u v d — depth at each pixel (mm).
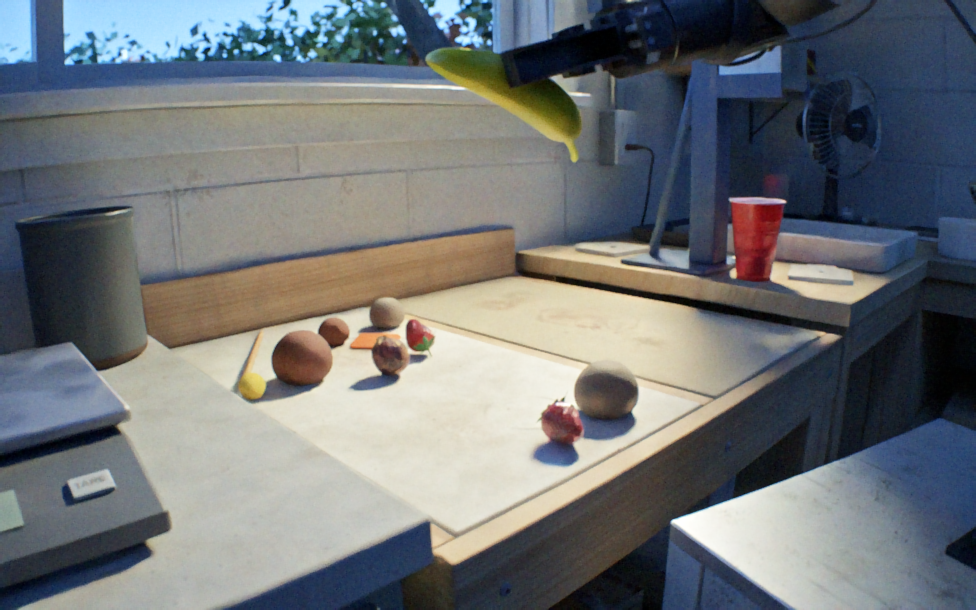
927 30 1602
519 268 1355
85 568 335
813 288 986
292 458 479
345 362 822
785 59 947
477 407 676
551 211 1410
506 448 584
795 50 969
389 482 527
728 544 420
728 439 671
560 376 759
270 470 460
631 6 460
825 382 862
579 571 524
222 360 835
